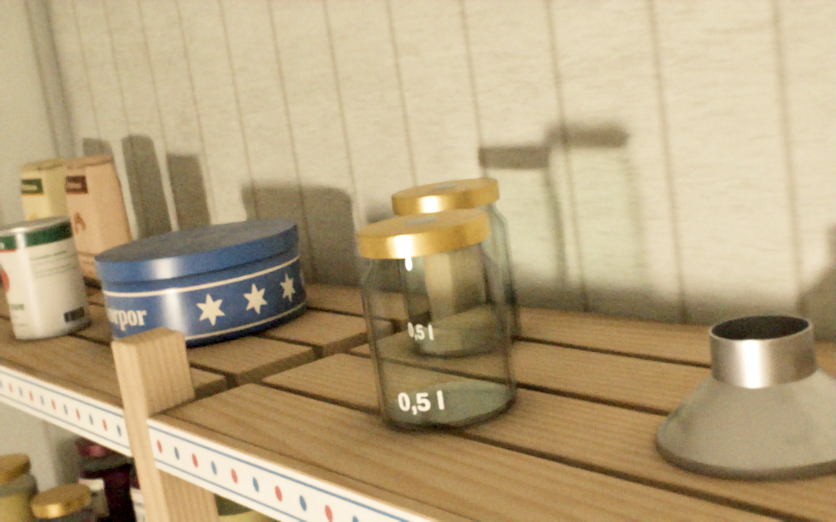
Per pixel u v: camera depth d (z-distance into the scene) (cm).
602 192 83.8
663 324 80.6
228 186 127.5
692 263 78.8
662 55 76.7
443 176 97.6
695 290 79.1
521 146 89.3
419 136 98.9
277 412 73.7
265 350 91.0
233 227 107.0
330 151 110.1
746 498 50.1
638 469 55.2
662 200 79.5
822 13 66.9
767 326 57.9
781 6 68.9
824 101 68.1
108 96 146.7
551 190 87.8
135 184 146.5
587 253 86.4
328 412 72.0
